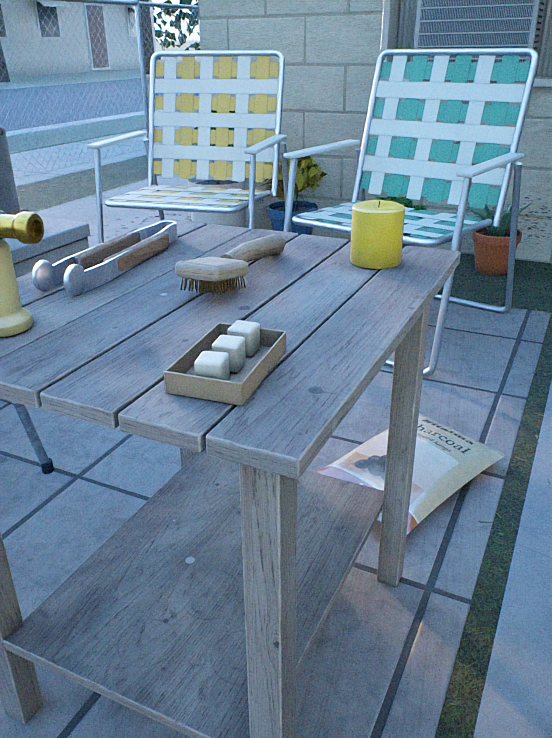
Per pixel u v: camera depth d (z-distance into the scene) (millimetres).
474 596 1186
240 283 856
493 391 1877
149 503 1153
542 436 1657
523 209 2713
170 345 683
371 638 1106
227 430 531
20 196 4353
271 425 537
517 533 1335
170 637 893
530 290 2616
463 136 2136
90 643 886
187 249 1001
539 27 2625
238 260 817
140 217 3792
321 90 3054
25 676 953
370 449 1468
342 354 657
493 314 2397
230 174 2603
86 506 1429
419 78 2203
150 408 567
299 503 1147
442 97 2163
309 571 1000
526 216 2891
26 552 1303
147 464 1569
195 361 575
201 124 2594
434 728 961
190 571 1003
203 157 2616
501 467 1542
